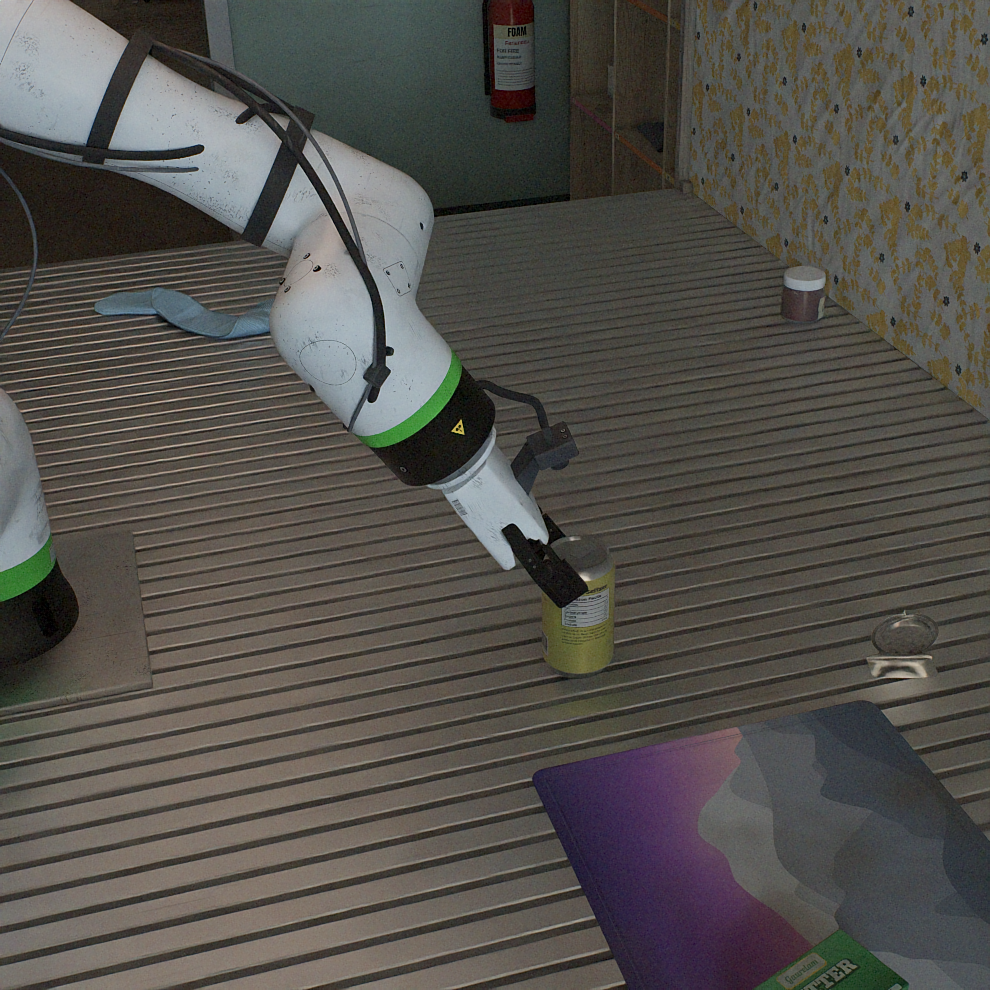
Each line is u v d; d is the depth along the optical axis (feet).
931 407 5.735
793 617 4.507
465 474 3.758
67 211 17.054
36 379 6.182
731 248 7.330
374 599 4.649
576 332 6.471
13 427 4.153
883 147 6.061
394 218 3.670
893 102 5.928
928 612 4.513
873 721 4.053
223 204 3.699
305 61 14.673
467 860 3.625
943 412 5.697
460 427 3.654
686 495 5.179
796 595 4.612
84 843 3.711
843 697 4.155
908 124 5.846
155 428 5.738
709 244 7.397
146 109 3.582
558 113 15.671
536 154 15.834
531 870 3.611
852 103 6.249
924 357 6.020
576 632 4.143
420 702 4.185
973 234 5.531
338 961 3.352
